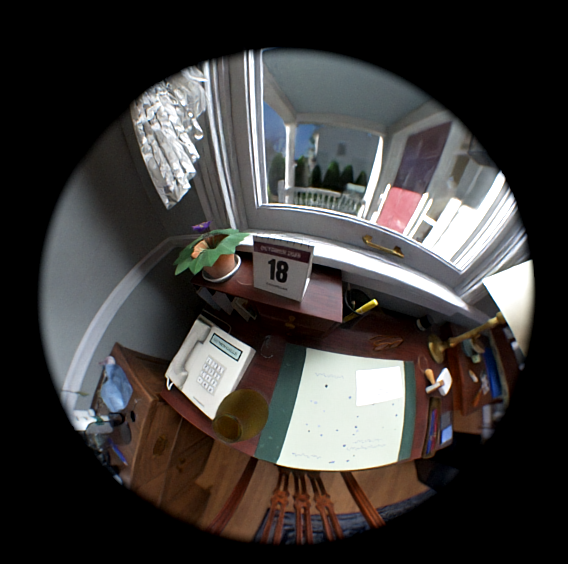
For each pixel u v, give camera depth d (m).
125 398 0.112
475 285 0.127
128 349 0.250
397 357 0.259
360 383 0.229
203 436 0.353
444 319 0.297
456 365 0.172
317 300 0.230
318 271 0.280
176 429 0.204
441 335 0.273
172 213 0.292
